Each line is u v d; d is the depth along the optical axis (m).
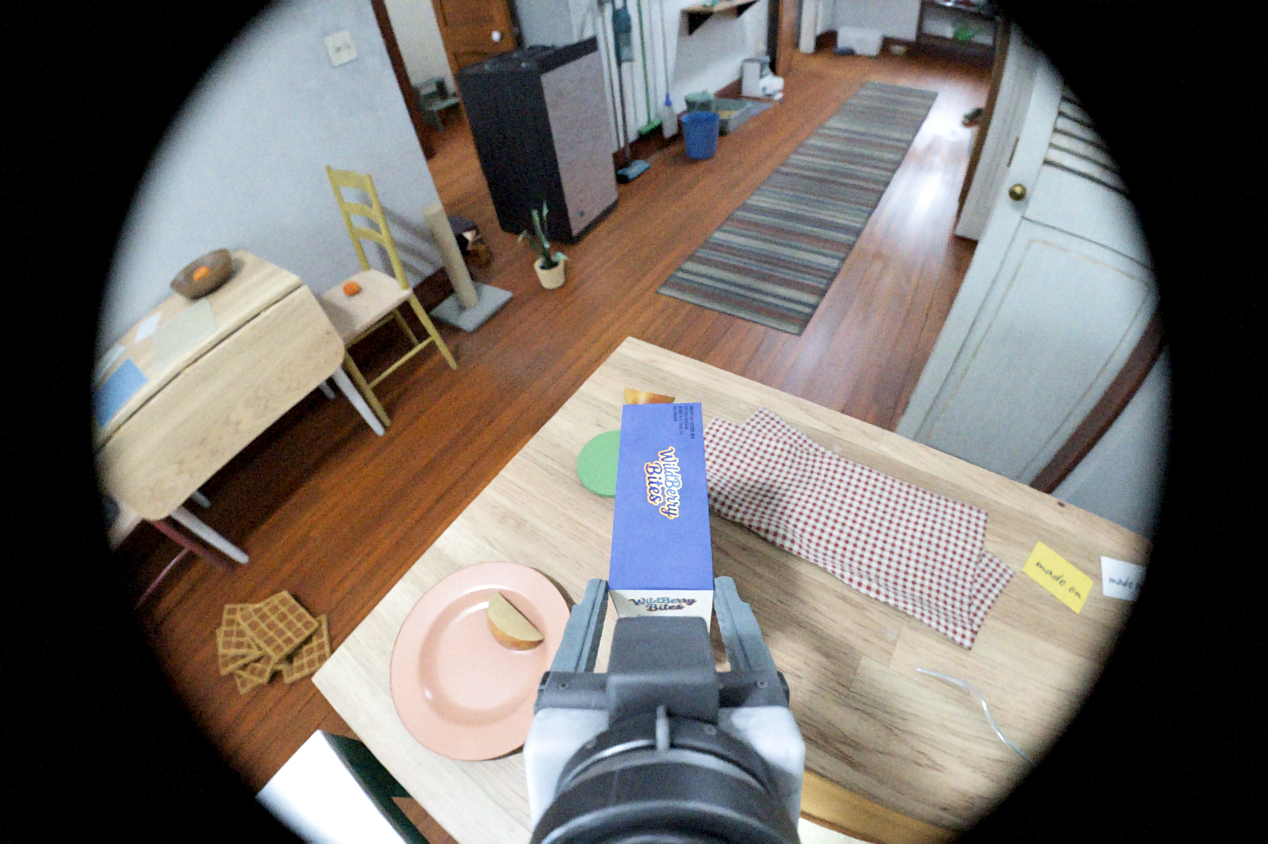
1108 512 0.905
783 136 3.556
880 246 2.412
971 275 0.971
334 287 1.837
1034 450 1.134
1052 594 0.403
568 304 2.337
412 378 2.091
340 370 1.623
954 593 0.419
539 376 2.012
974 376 1.121
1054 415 1.041
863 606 0.426
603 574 0.476
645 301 2.288
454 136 4.452
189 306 1.332
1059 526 0.446
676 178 3.188
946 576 0.431
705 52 3.624
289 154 1.597
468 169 3.758
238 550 1.505
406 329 2.163
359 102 1.733
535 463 0.577
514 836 0.333
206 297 1.351
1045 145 0.725
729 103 3.906
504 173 2.576
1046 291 0.889
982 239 0.912
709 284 2.318
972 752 0.331
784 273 2.317
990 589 0.417
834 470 0.523
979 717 0.348
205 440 1.230
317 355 1.450
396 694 0.397
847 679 0.387
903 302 2.094
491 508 0.541
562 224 2.637
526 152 2.399
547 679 0.170
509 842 0.330
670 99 3.483
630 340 0.712
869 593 0.424
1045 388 1.018
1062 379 0.977
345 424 1.944
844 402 1.747
